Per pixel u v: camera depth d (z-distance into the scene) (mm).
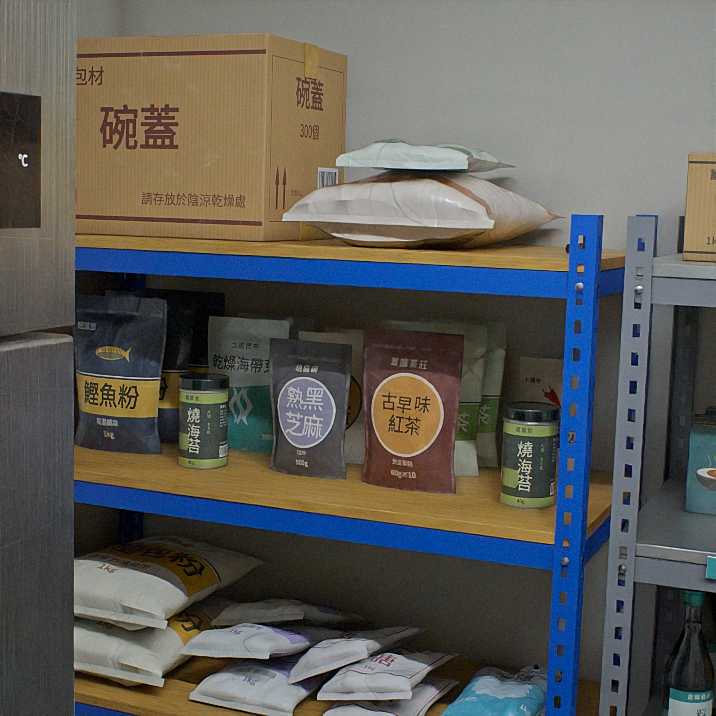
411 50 2270
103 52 2064
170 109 2024
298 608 2178
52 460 1110
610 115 2146
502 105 2216
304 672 2078
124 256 2001
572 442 2137
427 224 1822
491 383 2186
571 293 1726
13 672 1080
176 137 2025
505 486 1927
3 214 1028
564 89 2171
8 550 1062
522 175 2216
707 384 2129
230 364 2266
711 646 2046
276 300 2426
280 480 2050
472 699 1935
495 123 2225
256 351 2252
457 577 2341
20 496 1072
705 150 2091
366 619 2382
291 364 2086
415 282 1816
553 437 1910
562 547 1769
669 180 2119
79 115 2092
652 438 2175
